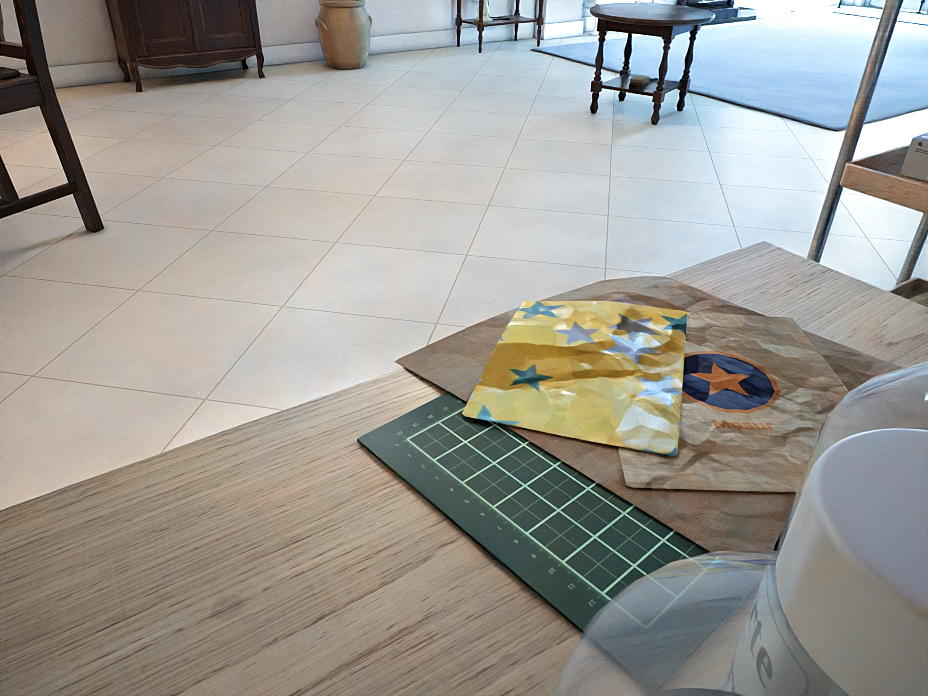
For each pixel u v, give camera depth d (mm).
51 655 313
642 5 3360
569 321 555
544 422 447
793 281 630
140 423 1390
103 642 319
